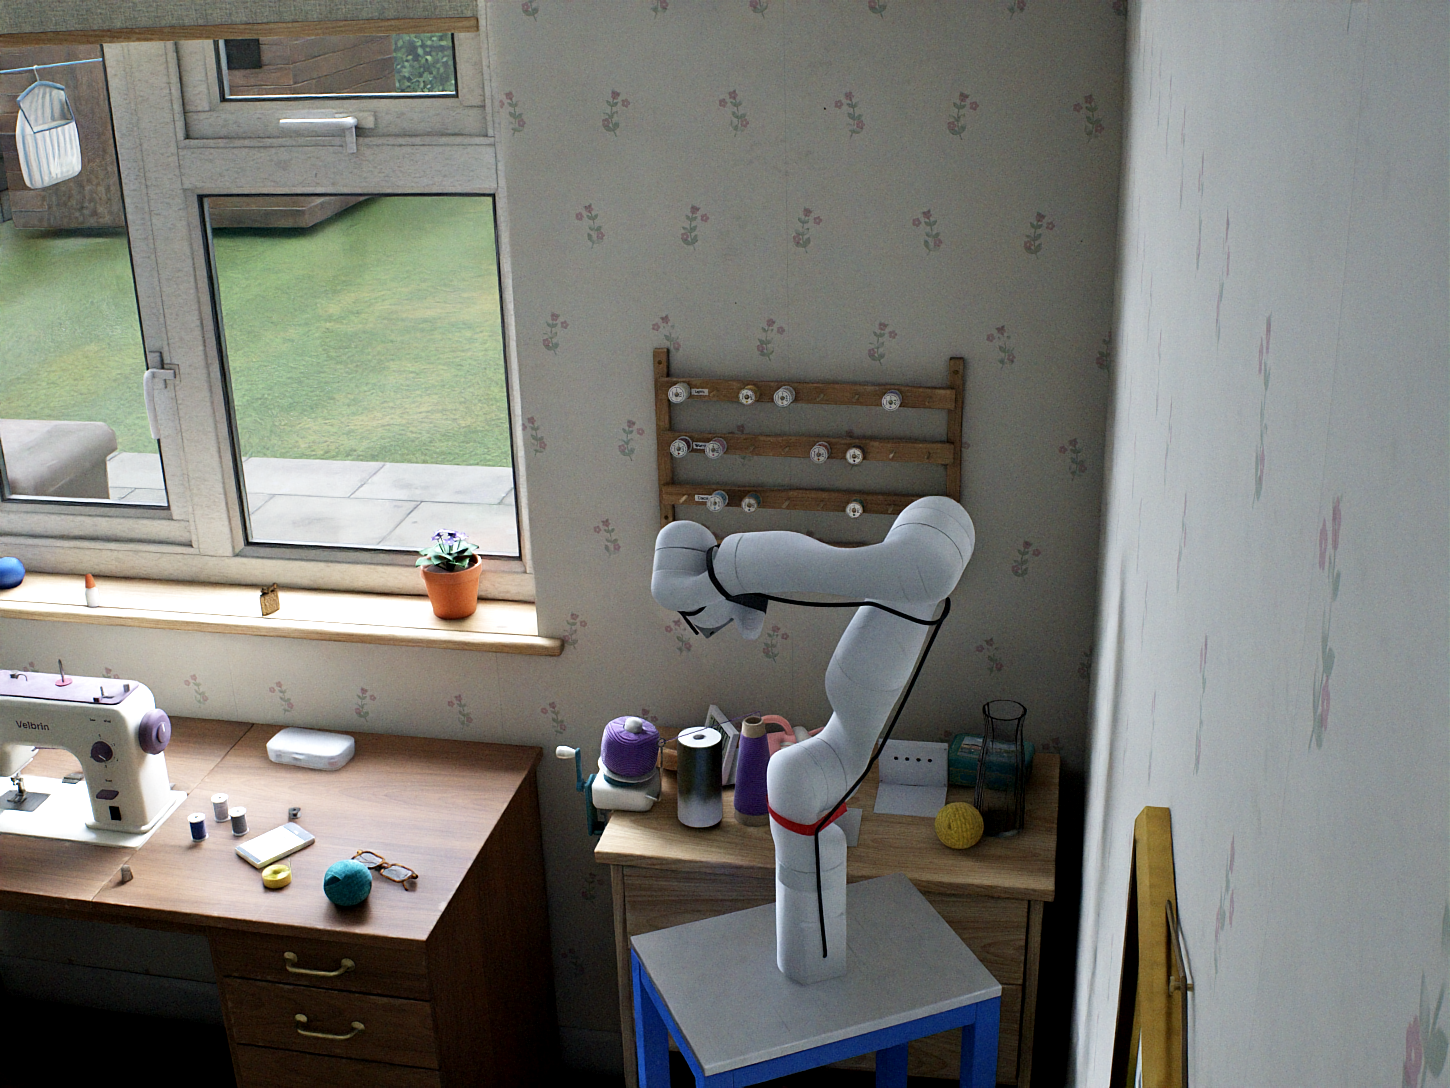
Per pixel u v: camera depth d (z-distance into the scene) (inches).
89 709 105.94
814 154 99.87
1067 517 105.68
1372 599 14.18
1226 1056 22.34
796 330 104.36
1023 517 106.25
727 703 115.60
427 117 109.82
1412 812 12.10
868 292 102.54
